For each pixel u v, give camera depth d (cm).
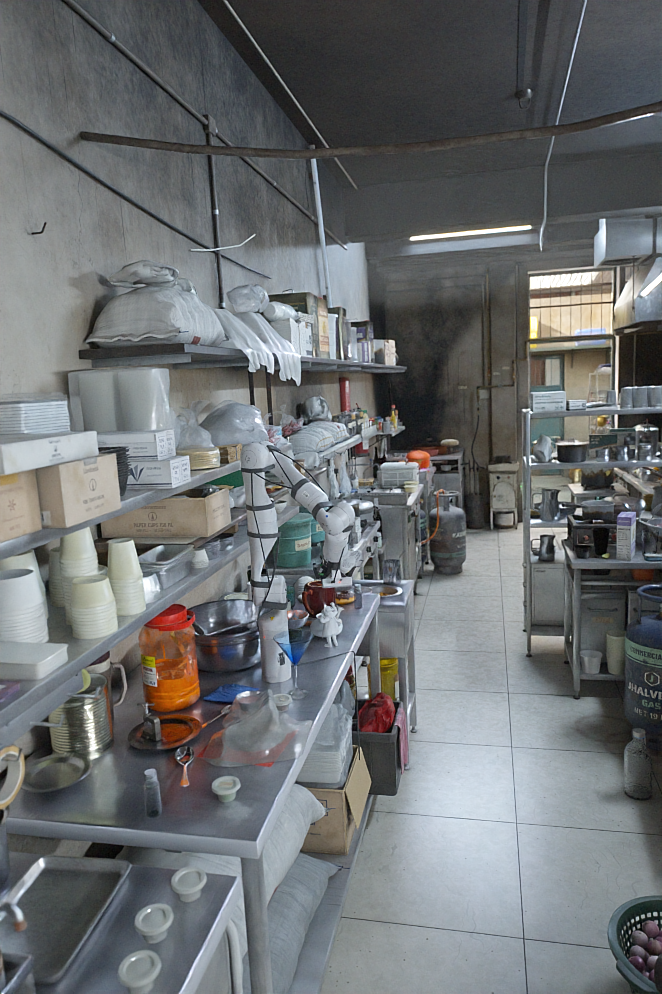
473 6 317.1
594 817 282.3
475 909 236.9
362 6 312.2
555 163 562.4
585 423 1166.7
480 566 663.0
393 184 592.6
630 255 596.1
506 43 354.2
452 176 581.7
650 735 329.7
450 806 294.5
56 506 130.1
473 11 321.4
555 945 220.3
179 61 282.2
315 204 504.7
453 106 432.9
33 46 190.6
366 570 503.0
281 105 417.5
